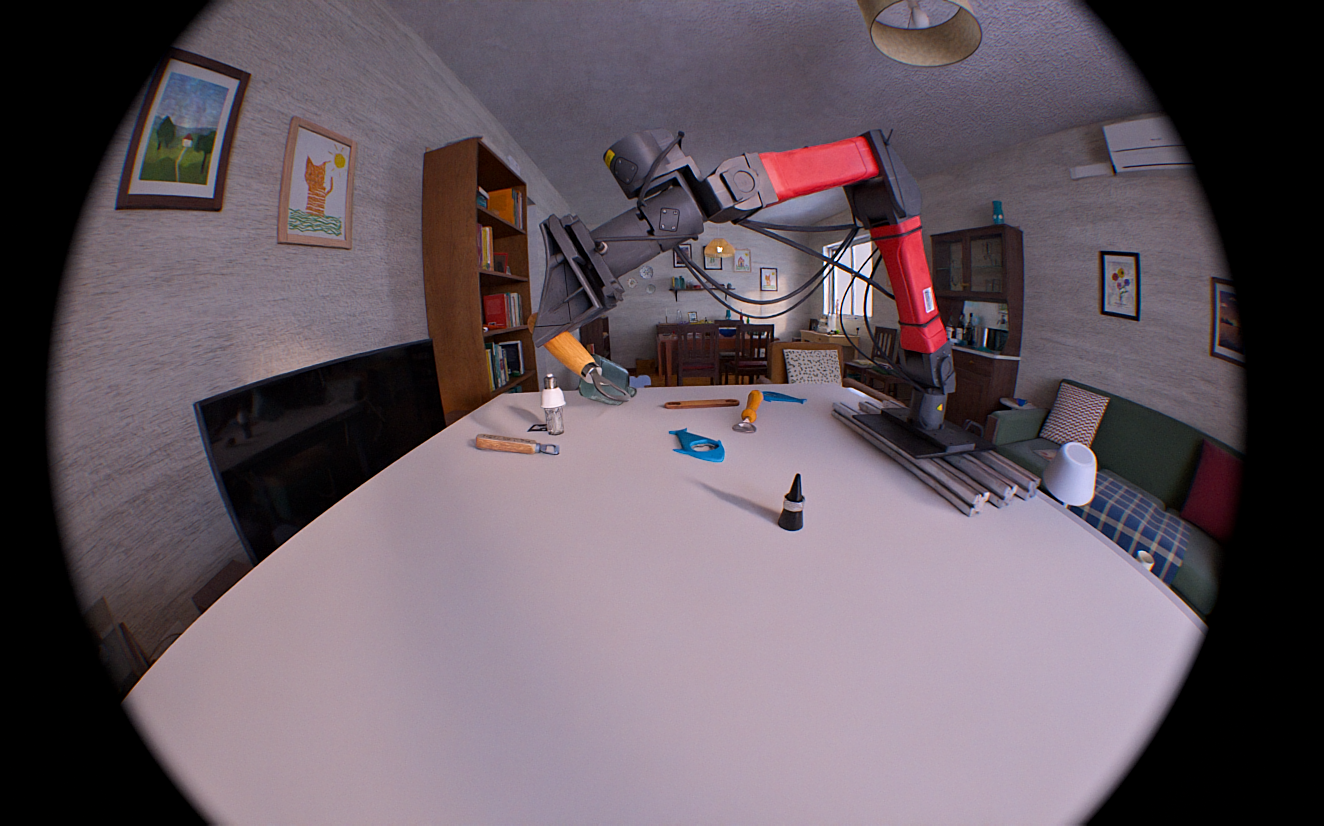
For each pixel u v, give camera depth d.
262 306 0.552
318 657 0.158
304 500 0.527
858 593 0.241
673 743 0.145
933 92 1.125
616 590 0.277
